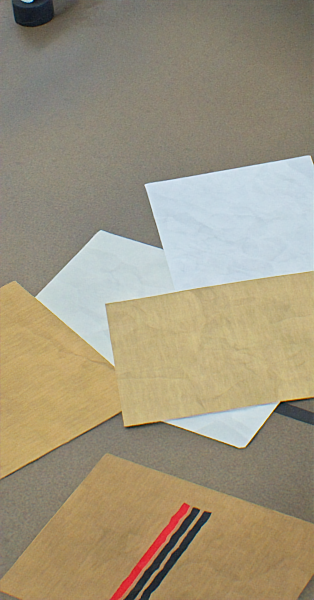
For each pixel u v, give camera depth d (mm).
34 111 1553
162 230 1387
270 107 1522
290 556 1091
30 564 1105
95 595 1079
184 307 1302
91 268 1356
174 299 1311
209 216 1398
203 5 1681
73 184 1454
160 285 1331
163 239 1377
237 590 1071
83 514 1138
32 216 1422
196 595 1071
